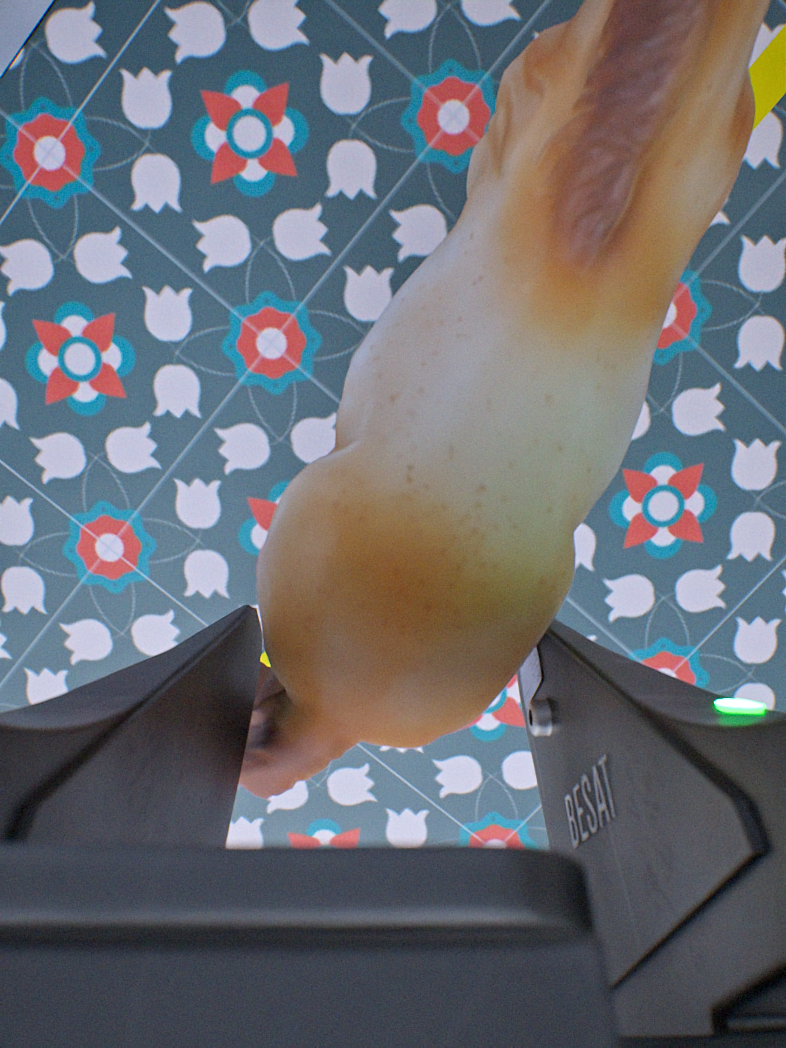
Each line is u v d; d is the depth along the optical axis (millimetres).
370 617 113
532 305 106
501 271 108
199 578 241
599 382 112
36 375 228
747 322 224
